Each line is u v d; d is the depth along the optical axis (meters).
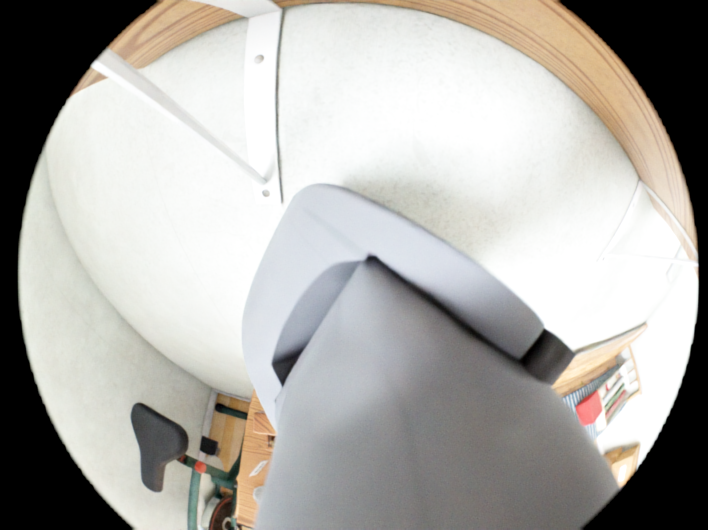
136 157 0.101
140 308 0.318
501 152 0.111
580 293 0.219
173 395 0.621
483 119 0.097
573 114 0.067
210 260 0.199
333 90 0.094
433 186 0.138
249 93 0.087
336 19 0.056
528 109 0.081
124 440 0.224
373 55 0.076
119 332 0.380
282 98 0.095
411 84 0.088
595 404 0.474
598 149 0.075
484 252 0.178
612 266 0.169
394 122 0.108
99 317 0.291
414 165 0.128
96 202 0.118
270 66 0.075
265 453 0.325
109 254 0.193
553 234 0.153
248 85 0.083
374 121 0.108
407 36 0.063
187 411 0.692
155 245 0.182
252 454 0.316
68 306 0.154
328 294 0.065
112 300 0.327
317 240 0.058
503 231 0.159
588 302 0.238
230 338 0.344
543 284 0.207
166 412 0.538
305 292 0.058
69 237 0.146
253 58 0.069
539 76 0.058
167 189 0.133
